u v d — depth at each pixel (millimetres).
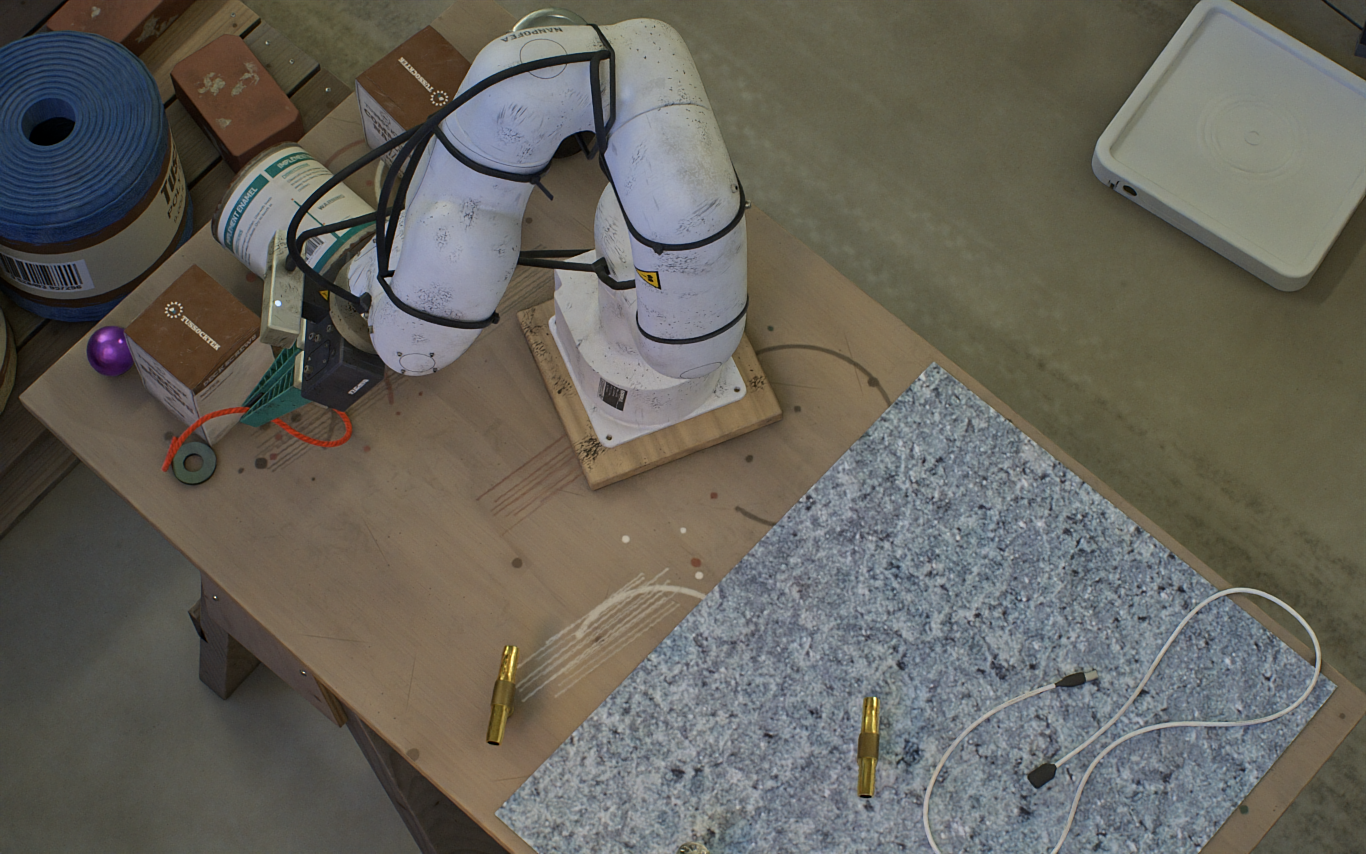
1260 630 2208
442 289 1889
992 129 3256
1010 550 2233
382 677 2177
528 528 2233
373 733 2497
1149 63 3300
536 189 2364
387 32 3295
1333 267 3189
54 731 2918
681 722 2166
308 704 2939
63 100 2831
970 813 2139
